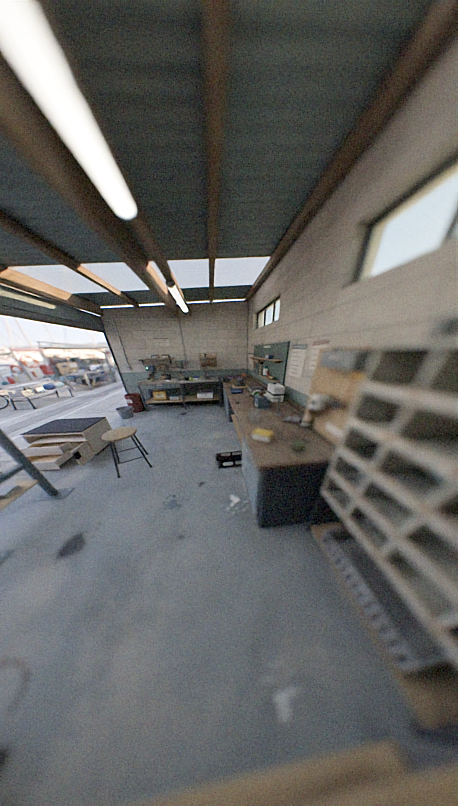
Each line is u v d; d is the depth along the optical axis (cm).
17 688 69.7
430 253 66.2
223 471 192.4
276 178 106.4
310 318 146.7
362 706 64.6
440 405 45.1
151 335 362.3
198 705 65.5
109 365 810.2
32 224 127.0
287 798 43.0
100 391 618.6
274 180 108.3
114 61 59.9
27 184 99.3
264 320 290.3
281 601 92.0
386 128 76.8
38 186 100.6
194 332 368.3
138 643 79.8
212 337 377.3
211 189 101.4
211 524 133.9
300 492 112.0
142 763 56.5
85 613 89.5
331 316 121.8
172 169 97.1
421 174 69.8
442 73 58.7
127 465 206.7
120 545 120.8
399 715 62.9
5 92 54.5
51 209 116.4
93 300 298.6
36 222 125.3
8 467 208.5
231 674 71.6
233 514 141.6
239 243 168.3
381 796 30.0
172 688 69.0
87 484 178.1
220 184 107.7
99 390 636.0
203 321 359.5
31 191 102.5
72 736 60.7
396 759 46.8
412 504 53.9
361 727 61.0
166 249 170.1
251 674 71.5
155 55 59.2
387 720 62.1
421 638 73.3
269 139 85.8
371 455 76.9
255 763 56.1
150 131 80.0
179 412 383.7
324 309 128.3
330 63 63.6
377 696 66.4
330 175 100.1
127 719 63.3
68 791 53.1
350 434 80.2
